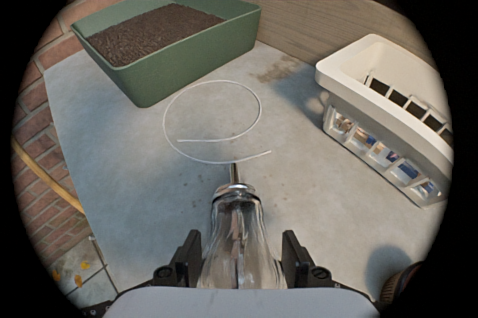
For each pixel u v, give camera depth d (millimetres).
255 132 277
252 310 59
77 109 322
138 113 307
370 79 272
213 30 298
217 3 416
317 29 317
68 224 847
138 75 258
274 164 246
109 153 263
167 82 303
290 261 113
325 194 220
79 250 948
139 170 246
